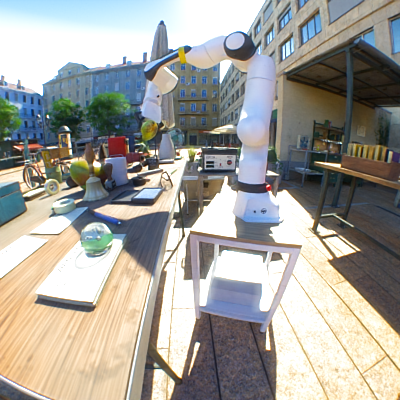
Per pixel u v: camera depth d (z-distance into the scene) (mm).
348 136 1855
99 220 284
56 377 50
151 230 263
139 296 138
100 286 134
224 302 696
